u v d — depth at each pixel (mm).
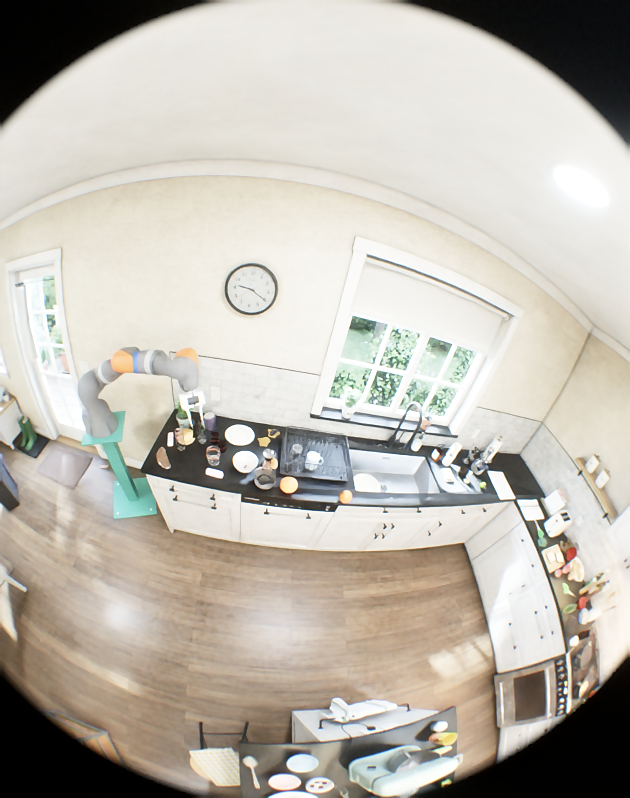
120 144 446
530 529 1385
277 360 1620
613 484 936
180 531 1876
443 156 444
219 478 1418
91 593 1108
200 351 1569
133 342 1503
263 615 1464
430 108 235
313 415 1838
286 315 1453
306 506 1507
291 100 326
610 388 1125
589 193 153
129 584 1330
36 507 1395
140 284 1281
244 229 1157
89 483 1898
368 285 1415
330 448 1790
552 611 781
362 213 1110
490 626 1285
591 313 1033
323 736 399
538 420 1979
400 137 426
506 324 1467
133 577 1392
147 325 1442
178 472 1373
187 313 1418
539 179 270
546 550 1176
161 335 1490
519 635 928
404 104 255
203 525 1717
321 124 454
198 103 306
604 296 590
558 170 177
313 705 862
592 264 449
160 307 1381
